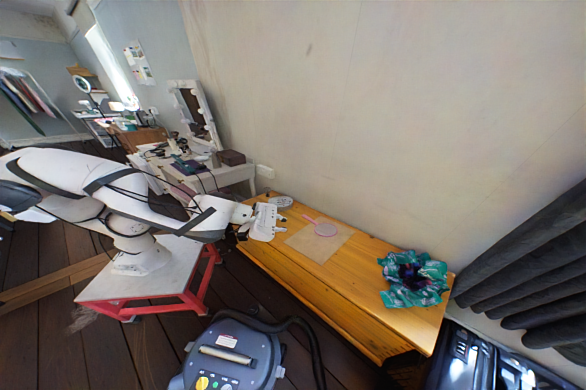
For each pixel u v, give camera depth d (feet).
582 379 2.177
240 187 5.691
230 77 3.392
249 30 2.625
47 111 10.749
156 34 4.251
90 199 1.814
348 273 2.336
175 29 3.703
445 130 1.800
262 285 3.822
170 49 4.200
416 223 2.511
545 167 1.511
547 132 1.413
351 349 2.913
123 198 1.309
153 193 6.989
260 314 3.329
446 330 1.900
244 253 4.229
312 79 2.401
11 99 10.122
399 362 2.206
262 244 3.218
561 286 1.560
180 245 3.117
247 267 4.198
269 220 2.108
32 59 10.426
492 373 1.615
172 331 3.069
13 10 9.384
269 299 3.572
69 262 4.206
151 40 4.539
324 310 2.937
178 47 3.958
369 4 1.683
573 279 1.497
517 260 1.721
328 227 3.026
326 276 2.292
